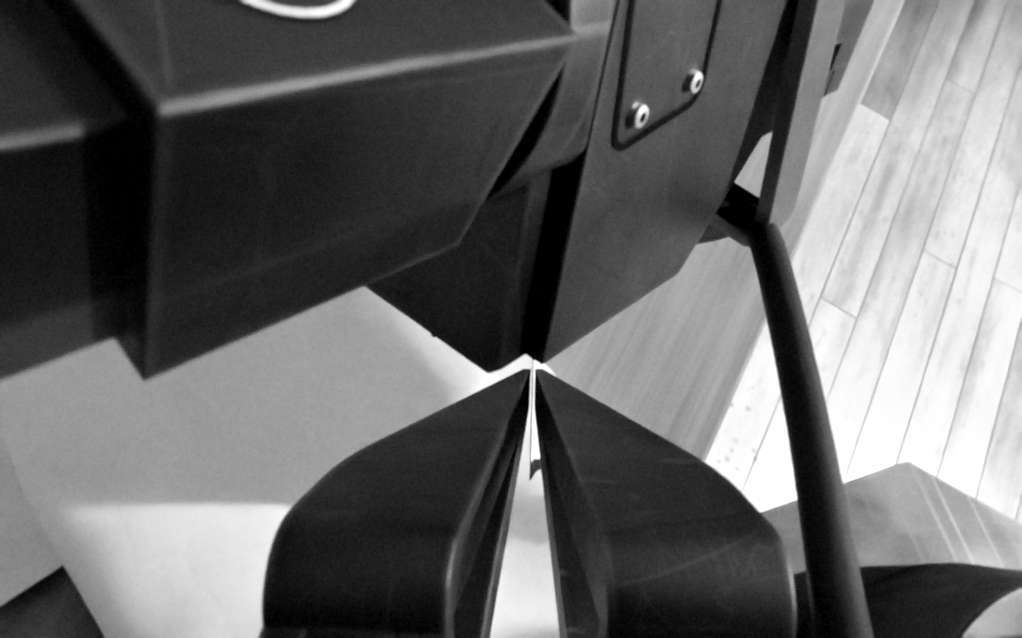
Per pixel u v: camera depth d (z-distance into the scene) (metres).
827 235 1.408
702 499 0.080
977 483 1.262
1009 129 1.598
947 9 1.713
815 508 0.084
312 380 0.259
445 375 0.243
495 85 0.051
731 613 0.068
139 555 0.199
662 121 0.085
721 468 1.196
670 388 0.301
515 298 0.085
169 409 0.235
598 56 0.062
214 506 0.214
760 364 1.279
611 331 0.307
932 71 1.626
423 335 0.242
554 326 0.090
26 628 0.233
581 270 0.088
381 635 0.069
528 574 0.223
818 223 1.415
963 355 1.356
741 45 0.093
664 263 0.111
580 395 0.123
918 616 0.219
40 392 0.224
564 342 0.095
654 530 0.073
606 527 0.074
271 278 0.051
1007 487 1.268
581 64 0.061
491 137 0.057
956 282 1.417
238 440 0.236
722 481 0.085
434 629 0.069
